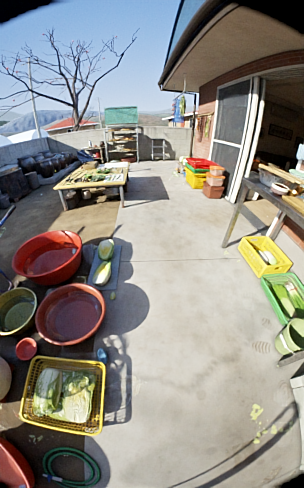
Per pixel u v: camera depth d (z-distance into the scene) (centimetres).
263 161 332.0
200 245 169.8
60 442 48.5
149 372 82.5
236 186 236.2
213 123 266.5
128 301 120.3
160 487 29.0
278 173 91.6
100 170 251.1
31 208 258.0
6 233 198.8
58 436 51.3
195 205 245.4
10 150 312.4
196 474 34.4
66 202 235.6
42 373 71.9
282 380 68.8
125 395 72.6
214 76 197.3
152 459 44.4
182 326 104.3
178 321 107.2
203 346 93.0
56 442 48.2
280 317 102.5
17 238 187.8
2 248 172.9
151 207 240.0
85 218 219.8
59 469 33.9
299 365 73.0
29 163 334.8
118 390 74.6
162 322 107.0
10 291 108.3
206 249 164.7
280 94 192.2
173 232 188.7
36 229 202.6
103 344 95.5
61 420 58.4
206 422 58.8
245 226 199.4
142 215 221.1
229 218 215.0
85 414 57.8
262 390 67.2
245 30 43.3
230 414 60.2
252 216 220.7
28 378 69.1
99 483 30.0
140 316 110.8
